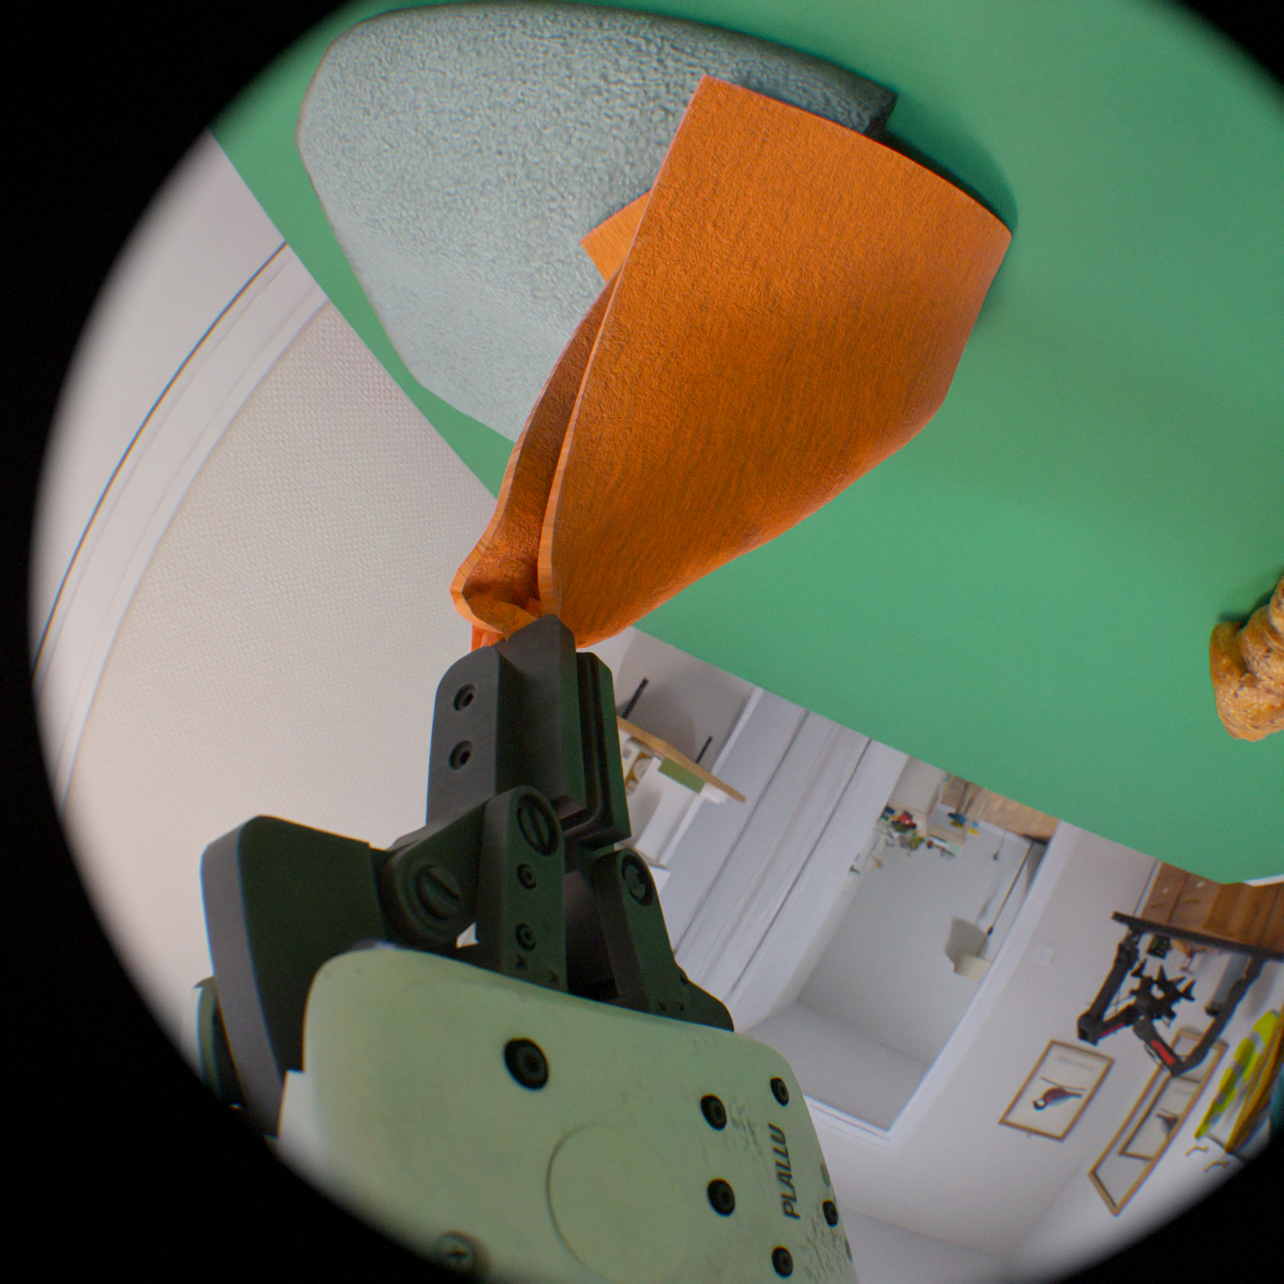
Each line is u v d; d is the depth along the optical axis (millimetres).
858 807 3178
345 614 722
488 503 884
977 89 132
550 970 72
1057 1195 1743
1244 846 537
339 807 784
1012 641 430
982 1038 2228
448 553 849
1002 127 141
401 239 197
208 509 503
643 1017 77
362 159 167
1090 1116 1912
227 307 446
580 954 102
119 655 428
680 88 135
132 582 420
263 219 423
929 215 151
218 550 529
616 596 141
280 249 466
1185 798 510
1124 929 2275
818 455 158
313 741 720
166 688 496
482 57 137
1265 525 211
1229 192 115
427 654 872
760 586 585
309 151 166
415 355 334
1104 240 157
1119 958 1833
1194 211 128
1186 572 268
